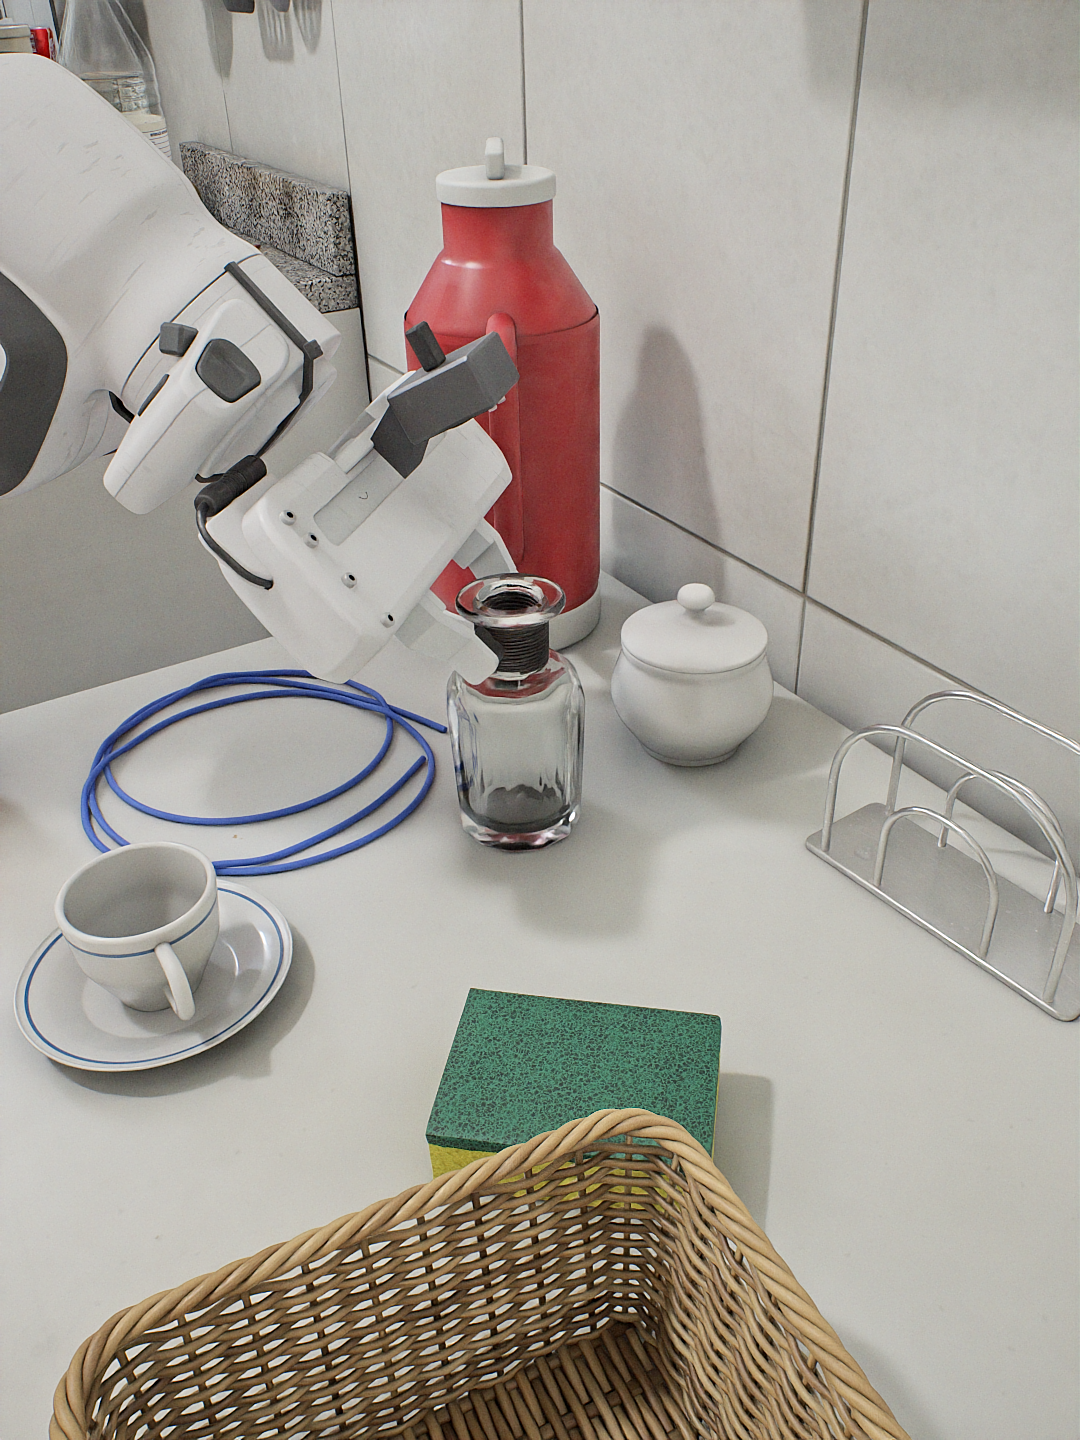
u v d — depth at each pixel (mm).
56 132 471
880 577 647
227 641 1199
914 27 528
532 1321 378
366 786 653
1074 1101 468
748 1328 331
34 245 477
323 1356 339
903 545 626
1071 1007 504
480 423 684
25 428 509
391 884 585
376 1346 346
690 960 537
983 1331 392
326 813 634
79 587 1095
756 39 608
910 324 579
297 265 1136
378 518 515
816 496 674
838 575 675
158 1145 460
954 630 614
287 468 1150
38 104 470
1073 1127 458
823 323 627
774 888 576
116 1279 414
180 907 533
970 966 530
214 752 684
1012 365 537
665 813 628
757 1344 330
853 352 615
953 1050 491
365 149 1014
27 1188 445
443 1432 366
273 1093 480
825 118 585
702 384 727
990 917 517
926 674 640
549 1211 359
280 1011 516
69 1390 289
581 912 565
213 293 487
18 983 513
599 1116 353
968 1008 510
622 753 675
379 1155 454
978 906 557
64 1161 455
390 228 1019
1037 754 592
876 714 683
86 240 475
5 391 492
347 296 1106
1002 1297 402
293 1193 441
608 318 789
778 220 632
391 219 1012
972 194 528
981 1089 474
